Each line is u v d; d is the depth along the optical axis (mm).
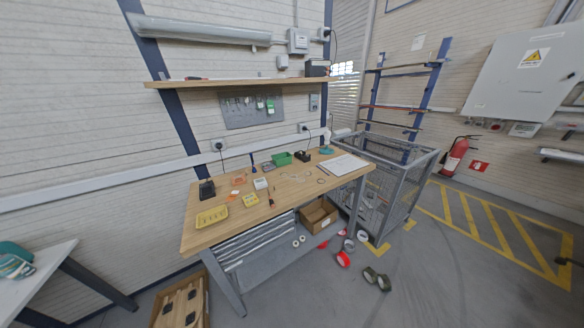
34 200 655
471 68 1788
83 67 606
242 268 1084
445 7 1832
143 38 655
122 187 823
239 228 616
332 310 998
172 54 720
